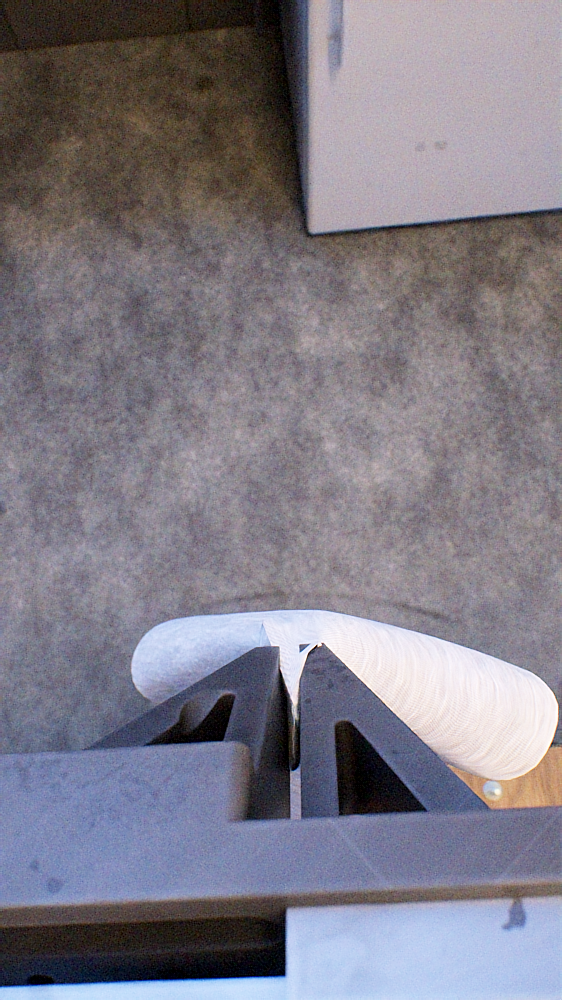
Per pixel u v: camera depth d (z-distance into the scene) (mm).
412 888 66
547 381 1500
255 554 1412
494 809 70
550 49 1195
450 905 66
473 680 151
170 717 101
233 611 1380
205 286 1597
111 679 1350
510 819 69
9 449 1497
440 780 101
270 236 1630
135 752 80
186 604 1387
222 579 1399
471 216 1566
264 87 1759
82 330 1575
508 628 1353
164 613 1384
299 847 70
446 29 1144
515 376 1506
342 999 62
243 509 1440
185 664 198
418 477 1448
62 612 1391
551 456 1451
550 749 510
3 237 1655
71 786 77
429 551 1402
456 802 98
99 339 1567
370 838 70
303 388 1515
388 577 1389
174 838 72
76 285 1609
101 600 1395
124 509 1449
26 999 69
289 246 1621
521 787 503
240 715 100
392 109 1280
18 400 1530
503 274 1580
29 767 80
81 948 75
